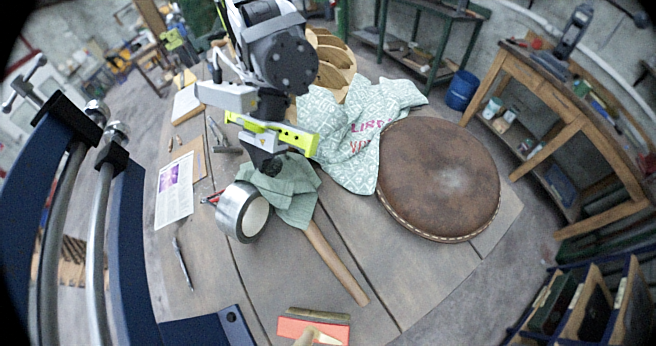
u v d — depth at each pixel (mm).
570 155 1041
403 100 443
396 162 334
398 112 434
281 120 262
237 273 308
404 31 2172
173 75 2281
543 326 606
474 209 281
